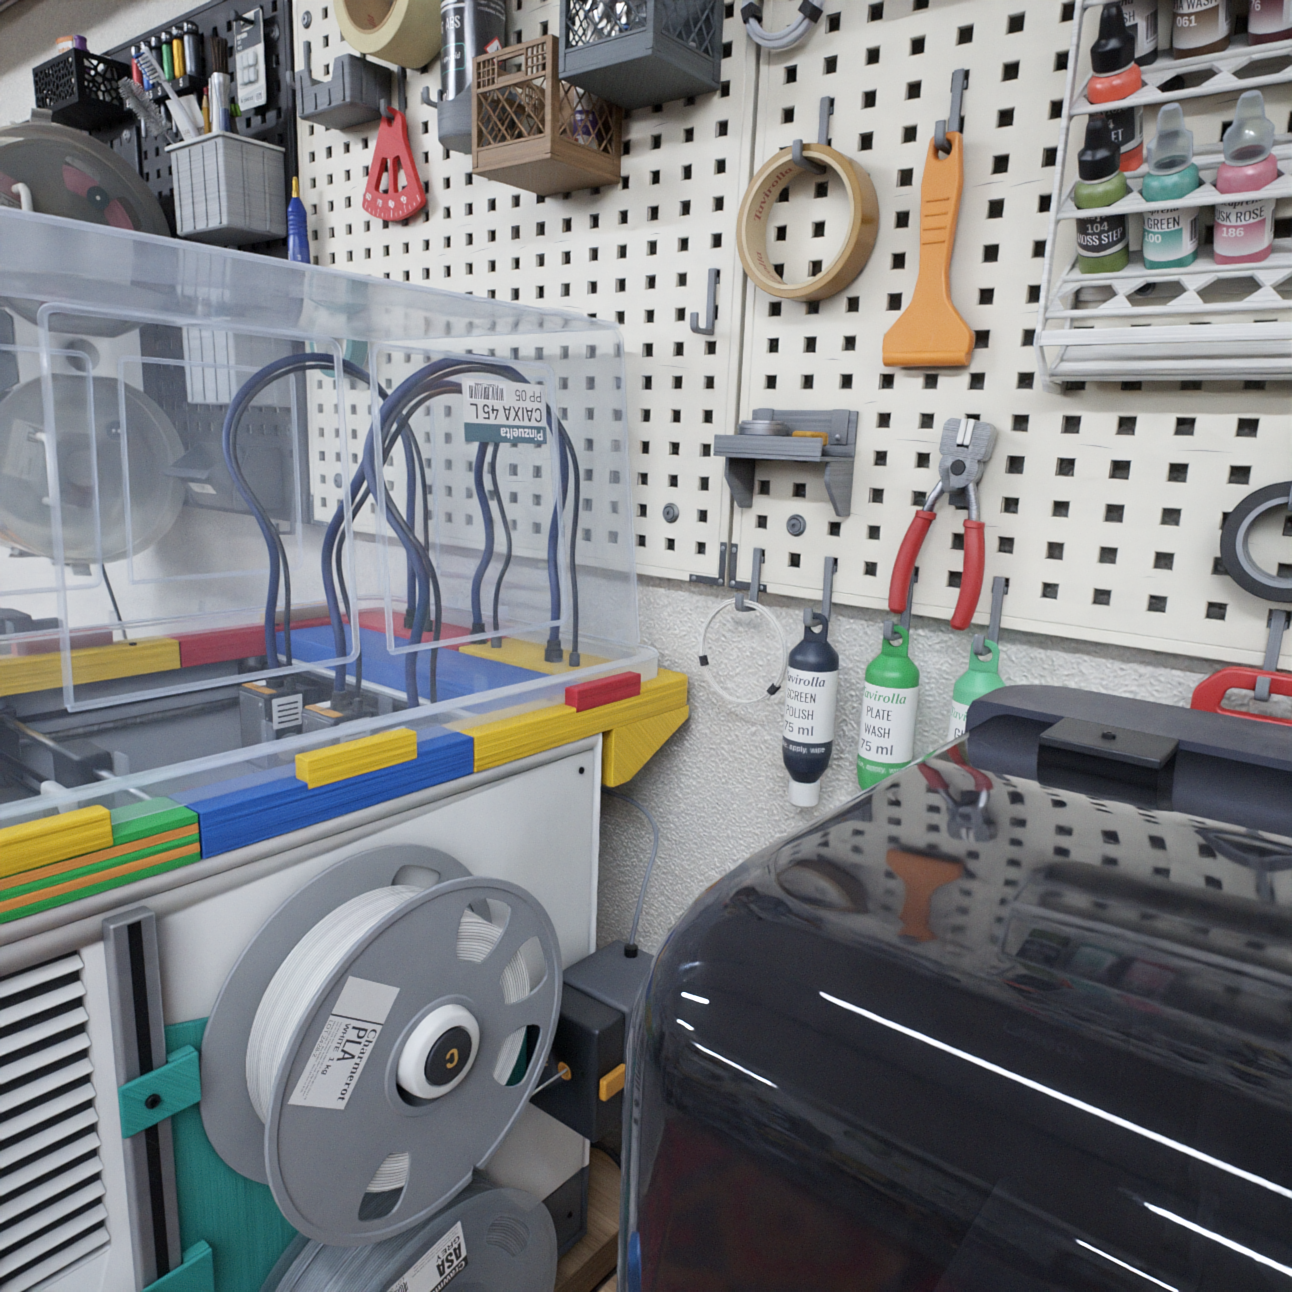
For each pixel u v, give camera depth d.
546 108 0.675
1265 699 0.502
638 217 0.734
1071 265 0.535
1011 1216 0.354
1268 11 0.450
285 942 0.507
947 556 0.622
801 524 0.682
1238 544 0.499
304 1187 0.466
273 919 0.499
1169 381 0.529
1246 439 0.511
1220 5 0.460
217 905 0.482
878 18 0.621
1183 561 0.538
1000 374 0.585
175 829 0.454
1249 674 0.510
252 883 0.495
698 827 0.813
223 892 0.483
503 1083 0.575
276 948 0.503
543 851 0.673
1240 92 0.491
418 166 0.878
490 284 0.843
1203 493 0.527
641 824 0.854
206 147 0.968
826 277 0.615
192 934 0.474
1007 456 0.590
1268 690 0.500
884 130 0.607
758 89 0.664
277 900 0.509
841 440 0.652
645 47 0.618
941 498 0.619
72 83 1.137
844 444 0.651
